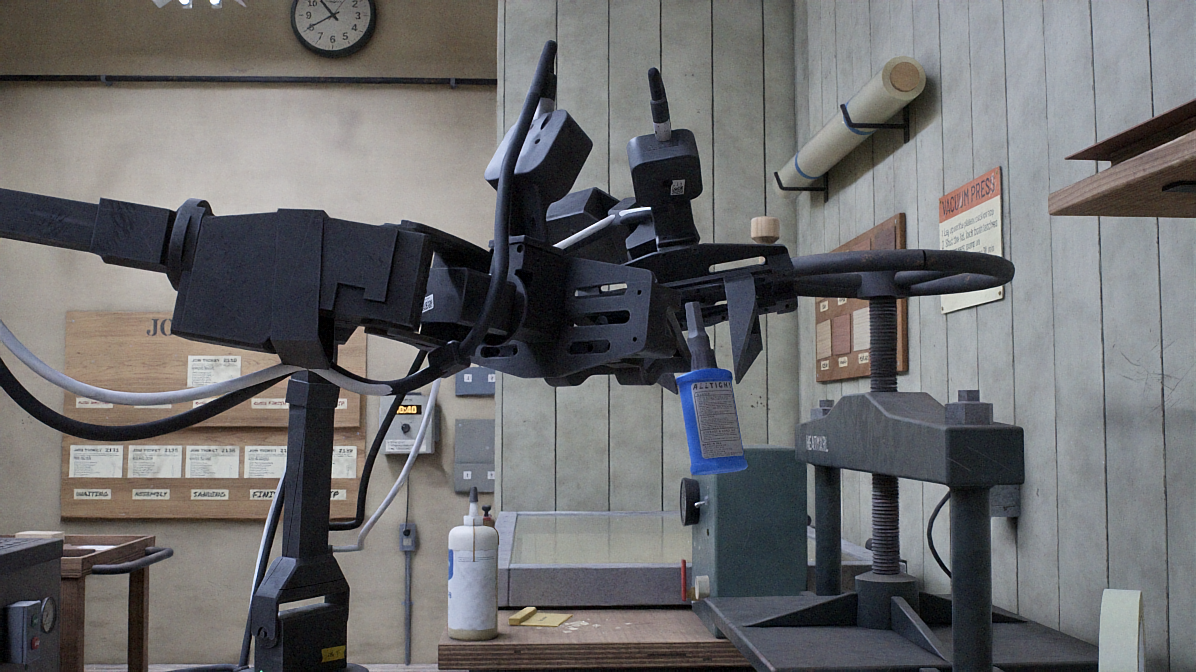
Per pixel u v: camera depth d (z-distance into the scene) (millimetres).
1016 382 1673
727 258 805
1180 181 820
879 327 1252
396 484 999
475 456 4771
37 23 4789
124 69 4797
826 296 1388
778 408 3045
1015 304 1678
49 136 4761
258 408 4684
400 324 548
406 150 4843
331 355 583
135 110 4789
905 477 1082
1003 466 973
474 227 4838
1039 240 1597
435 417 4773
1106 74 1404
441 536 4746
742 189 3078
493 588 1569
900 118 2206
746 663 1556
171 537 4682
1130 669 763
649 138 776
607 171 3061
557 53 3075
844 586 1831
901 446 1091
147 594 3290
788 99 3102
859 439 1232
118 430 531
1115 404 1383
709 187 3073
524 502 2991
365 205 4818
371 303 542
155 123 4790
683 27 3098
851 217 2552
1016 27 1671
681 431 3026
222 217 539
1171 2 1255
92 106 4779
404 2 4884
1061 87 1526
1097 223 1429
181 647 4656
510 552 2011
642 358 633
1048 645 1118
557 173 612
